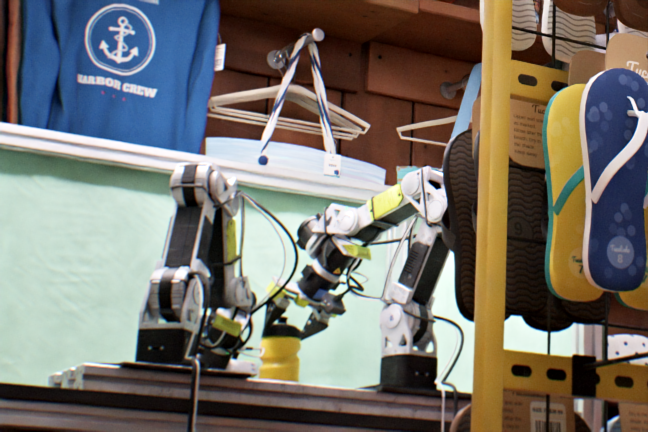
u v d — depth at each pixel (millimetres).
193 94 3873
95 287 3375
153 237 3472
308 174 3644
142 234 3462
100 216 3421
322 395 2742
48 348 3301
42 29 3725
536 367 1760
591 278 1685
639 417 1935
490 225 1772
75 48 3758
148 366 2585
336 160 4046
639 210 1726
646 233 1809
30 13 3716
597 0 1863
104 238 3412
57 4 3755
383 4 4143
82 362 3321
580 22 2032
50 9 3754
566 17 2023
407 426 2793
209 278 2919
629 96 1746
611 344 4371
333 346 3616
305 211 3667
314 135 4283
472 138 1961
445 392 2842
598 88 1727
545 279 1866
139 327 2702
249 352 3520
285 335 3082
